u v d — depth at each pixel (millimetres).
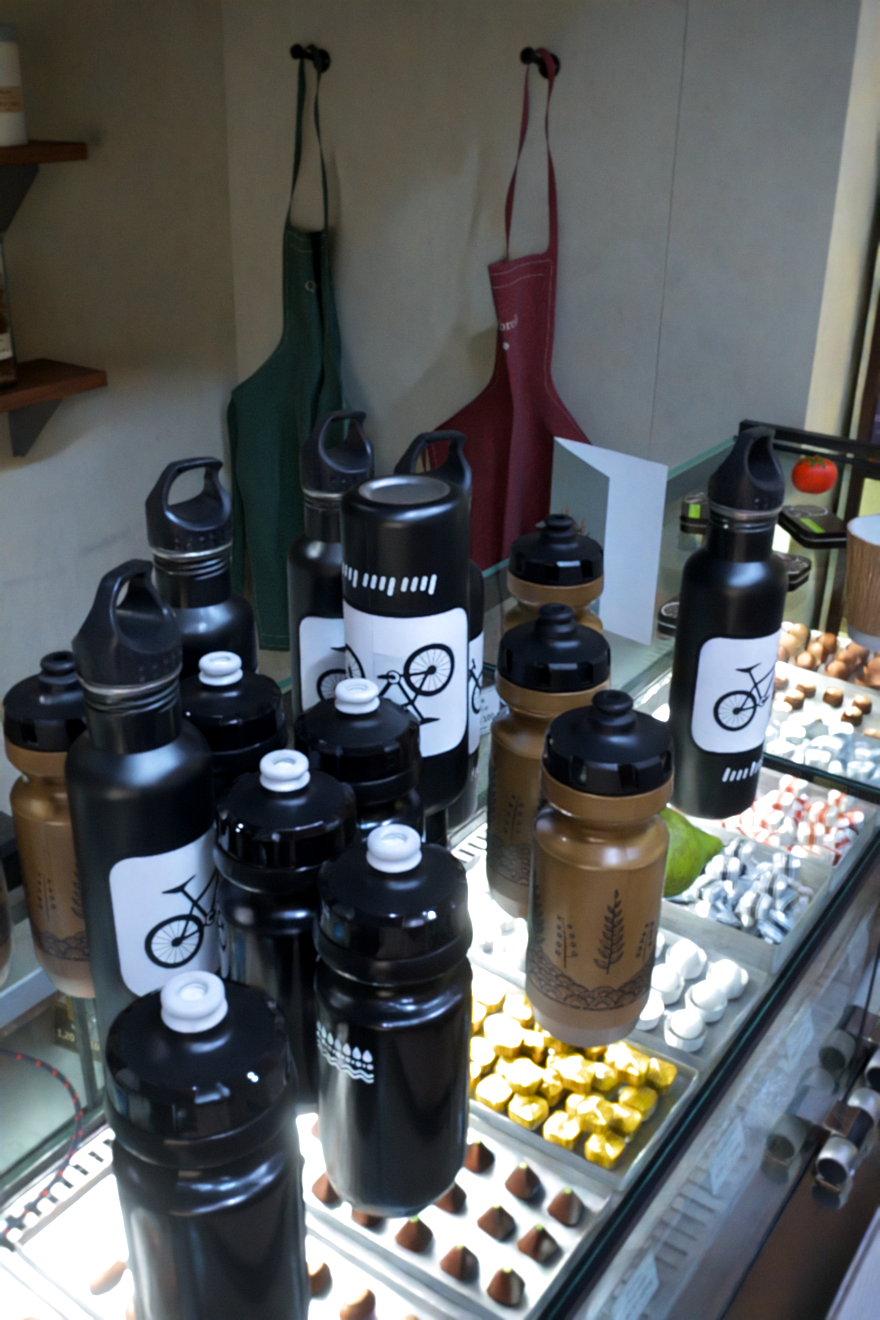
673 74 1768
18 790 688
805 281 1765
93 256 2100
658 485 1124
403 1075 545
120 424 2250
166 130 2154
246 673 713
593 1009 682
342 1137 571
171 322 2285
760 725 887
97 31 1982
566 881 653
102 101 2028
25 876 701
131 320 2206
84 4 1948
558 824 661
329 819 581
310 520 856
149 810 595
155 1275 463
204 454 2448
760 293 1809
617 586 1193
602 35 1807
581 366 2021
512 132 1945
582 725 646
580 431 2018
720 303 1850
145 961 633
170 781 597
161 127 2143
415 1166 571
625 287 1929
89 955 659
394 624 690
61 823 670
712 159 1780
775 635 858
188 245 2268
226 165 2291
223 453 2491
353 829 598
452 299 2118
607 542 1185
